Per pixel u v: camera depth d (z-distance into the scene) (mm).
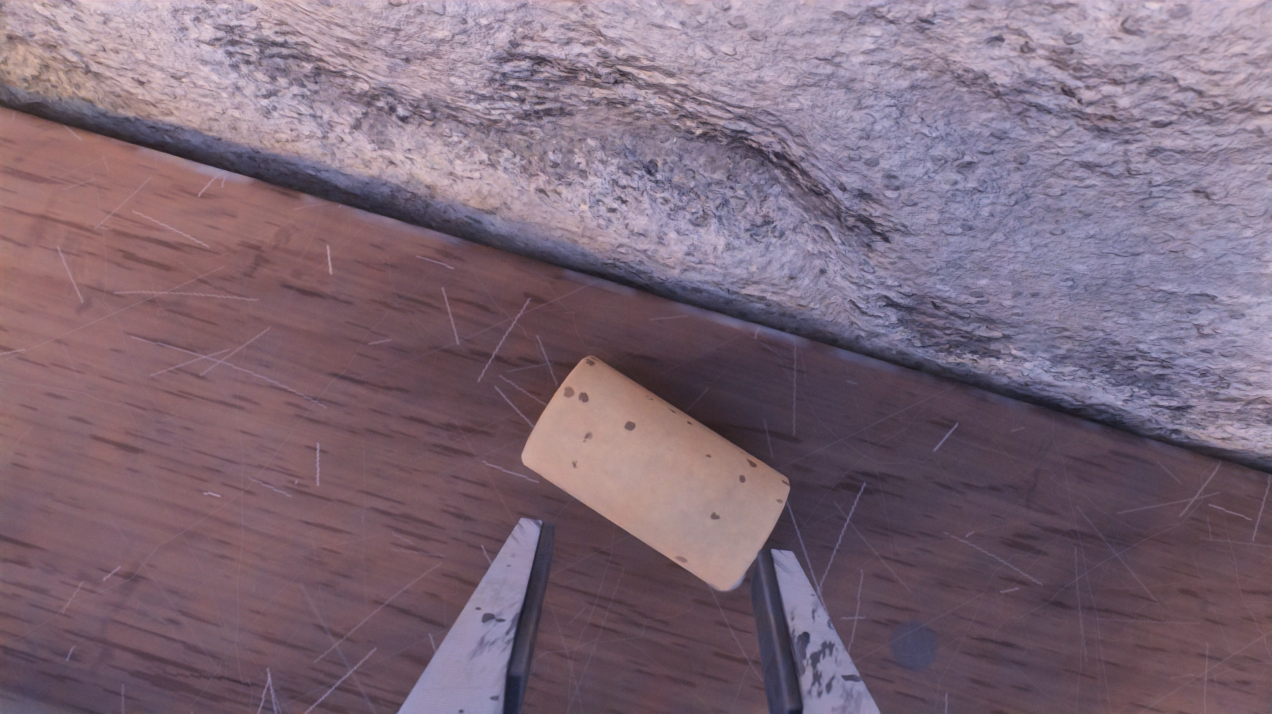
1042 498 170
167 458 157
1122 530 170
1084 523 170
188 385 162
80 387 159
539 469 148
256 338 166
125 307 165
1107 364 167
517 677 96
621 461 141
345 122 180
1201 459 177
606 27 127
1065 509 170
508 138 171
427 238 176
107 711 143
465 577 155
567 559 158
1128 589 166
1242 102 98
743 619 158
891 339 186
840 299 182
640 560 159
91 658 145
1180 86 98
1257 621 167
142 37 163
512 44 134
